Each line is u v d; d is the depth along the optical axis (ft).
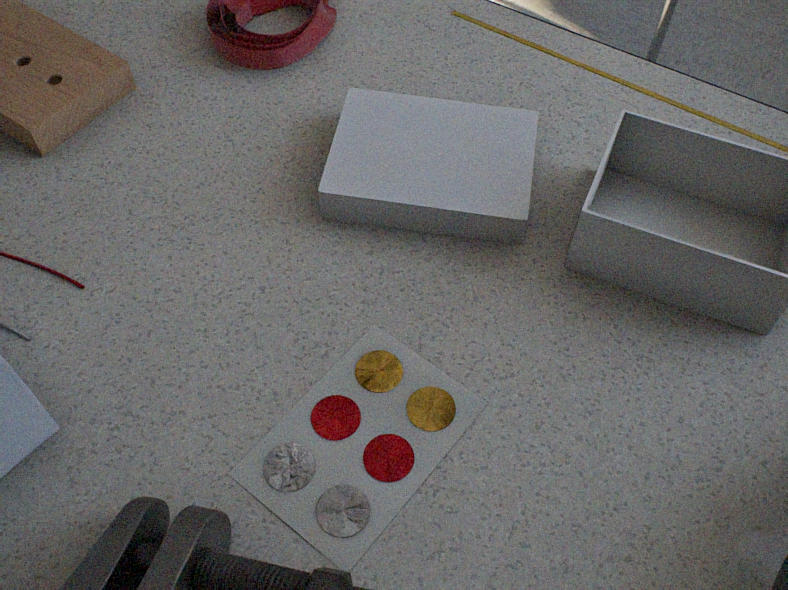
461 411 1.274
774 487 1.209
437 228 1.470
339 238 1.475
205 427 1.255
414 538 1.159
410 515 1.178
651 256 1.328
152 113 1.658
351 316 1.377
